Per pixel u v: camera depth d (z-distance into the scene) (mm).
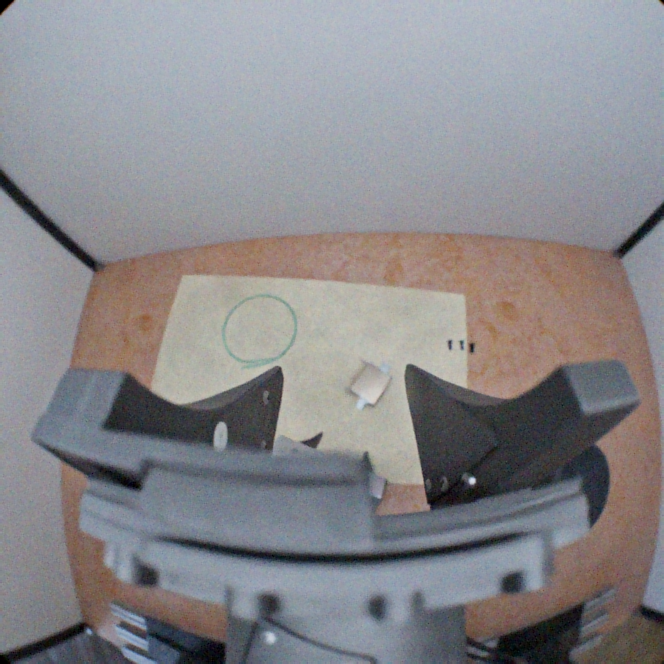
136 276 575
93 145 291
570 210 439
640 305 469
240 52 222
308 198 478
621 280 504
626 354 443
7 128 173
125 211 449
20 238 341
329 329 498
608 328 467
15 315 349
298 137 357
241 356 491
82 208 409
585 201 406
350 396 459
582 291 500
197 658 262
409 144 366
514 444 54
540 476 61
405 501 401
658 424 378
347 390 463
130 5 116
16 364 349
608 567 290
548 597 298
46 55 115
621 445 382
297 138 359
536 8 125
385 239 559
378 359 476
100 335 531
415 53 228
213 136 338
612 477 363
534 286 509
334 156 392
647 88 141
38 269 406
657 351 412
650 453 360
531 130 301
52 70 141
